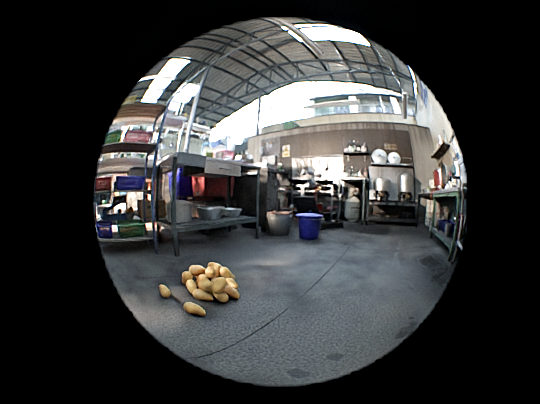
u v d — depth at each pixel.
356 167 3.612
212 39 2.491
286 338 0.473
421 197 2.852
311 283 0.953
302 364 0.309
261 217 2.461
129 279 0.562
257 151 5.121
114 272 0.478
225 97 6.637
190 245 1.543
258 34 2.733
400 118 4.057
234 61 4.338
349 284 0.897
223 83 5.572
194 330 0.428
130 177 0.953
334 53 3.365
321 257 1.416
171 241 1.571
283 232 2.229
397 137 3.090
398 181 2.906
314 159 4.222
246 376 0.216
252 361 0.321
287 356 0.362
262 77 5.723
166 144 6.416
